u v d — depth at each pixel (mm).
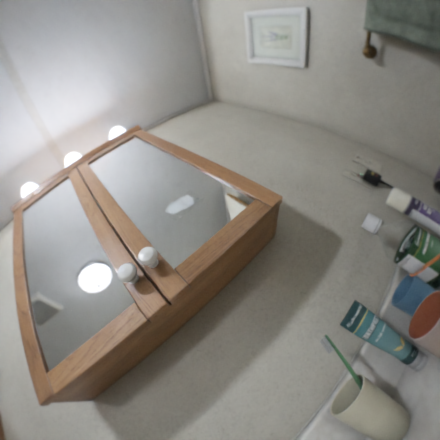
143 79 919
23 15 383
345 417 167
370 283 378
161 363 334
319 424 212
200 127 981
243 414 259
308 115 871
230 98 1158
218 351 342
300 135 823
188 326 381
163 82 1006
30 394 267
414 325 204
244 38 809
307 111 861
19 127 610
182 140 907
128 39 740
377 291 363
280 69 809
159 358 340
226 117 1031
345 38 521
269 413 254
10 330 373
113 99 871
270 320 370
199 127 982
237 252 379
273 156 732
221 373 314
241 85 1034
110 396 287
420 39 308
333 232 483
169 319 324
